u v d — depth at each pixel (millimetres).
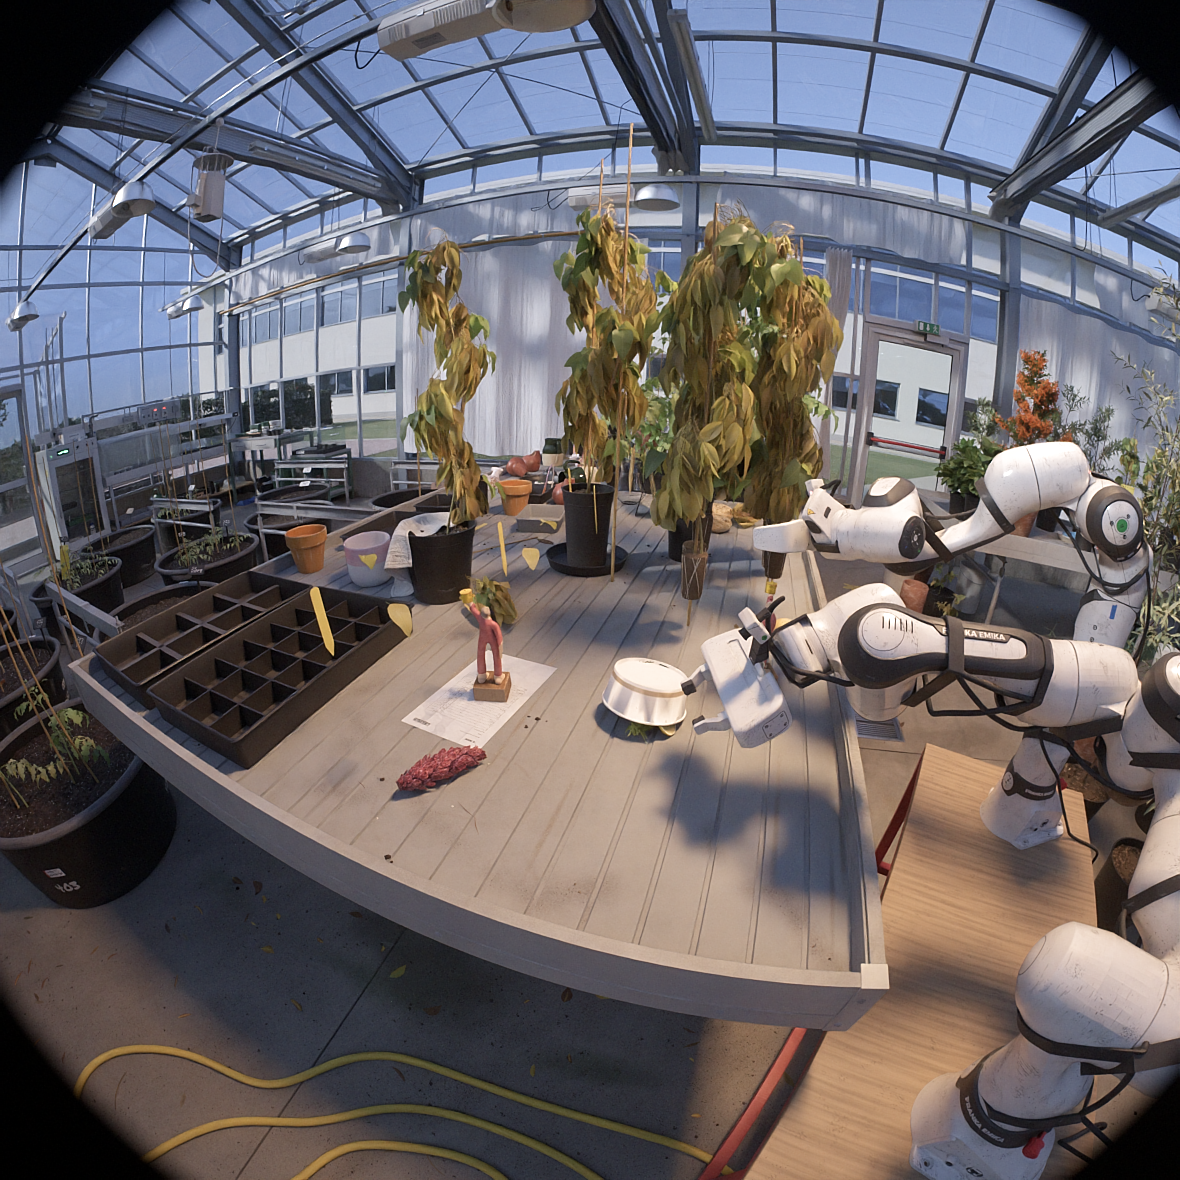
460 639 1125
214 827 1290
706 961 428
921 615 515
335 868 538
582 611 1288
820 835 637
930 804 897
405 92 2793
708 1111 717
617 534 1901
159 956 799
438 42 963
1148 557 522
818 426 4020
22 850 641
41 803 803
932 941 601
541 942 461
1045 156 1863
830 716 903
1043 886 643
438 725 839
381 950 1049
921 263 3327
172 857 1119
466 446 1203
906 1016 489
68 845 753
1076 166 1708
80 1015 528
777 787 734
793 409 1102
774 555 1219
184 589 2251
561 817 672
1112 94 1004
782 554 1216
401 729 819
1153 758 334
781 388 1065
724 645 738
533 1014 949
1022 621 3149
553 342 4352
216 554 2882
